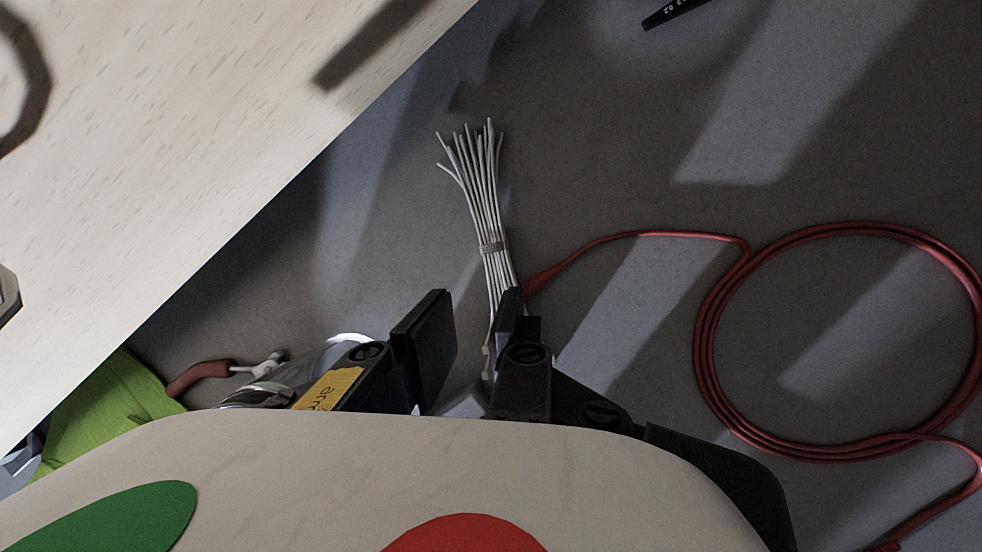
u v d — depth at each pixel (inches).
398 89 7.53
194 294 9.43
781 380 7.21
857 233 6.42
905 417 6.93
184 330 9.70
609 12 6.60
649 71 6.65
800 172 6.51
